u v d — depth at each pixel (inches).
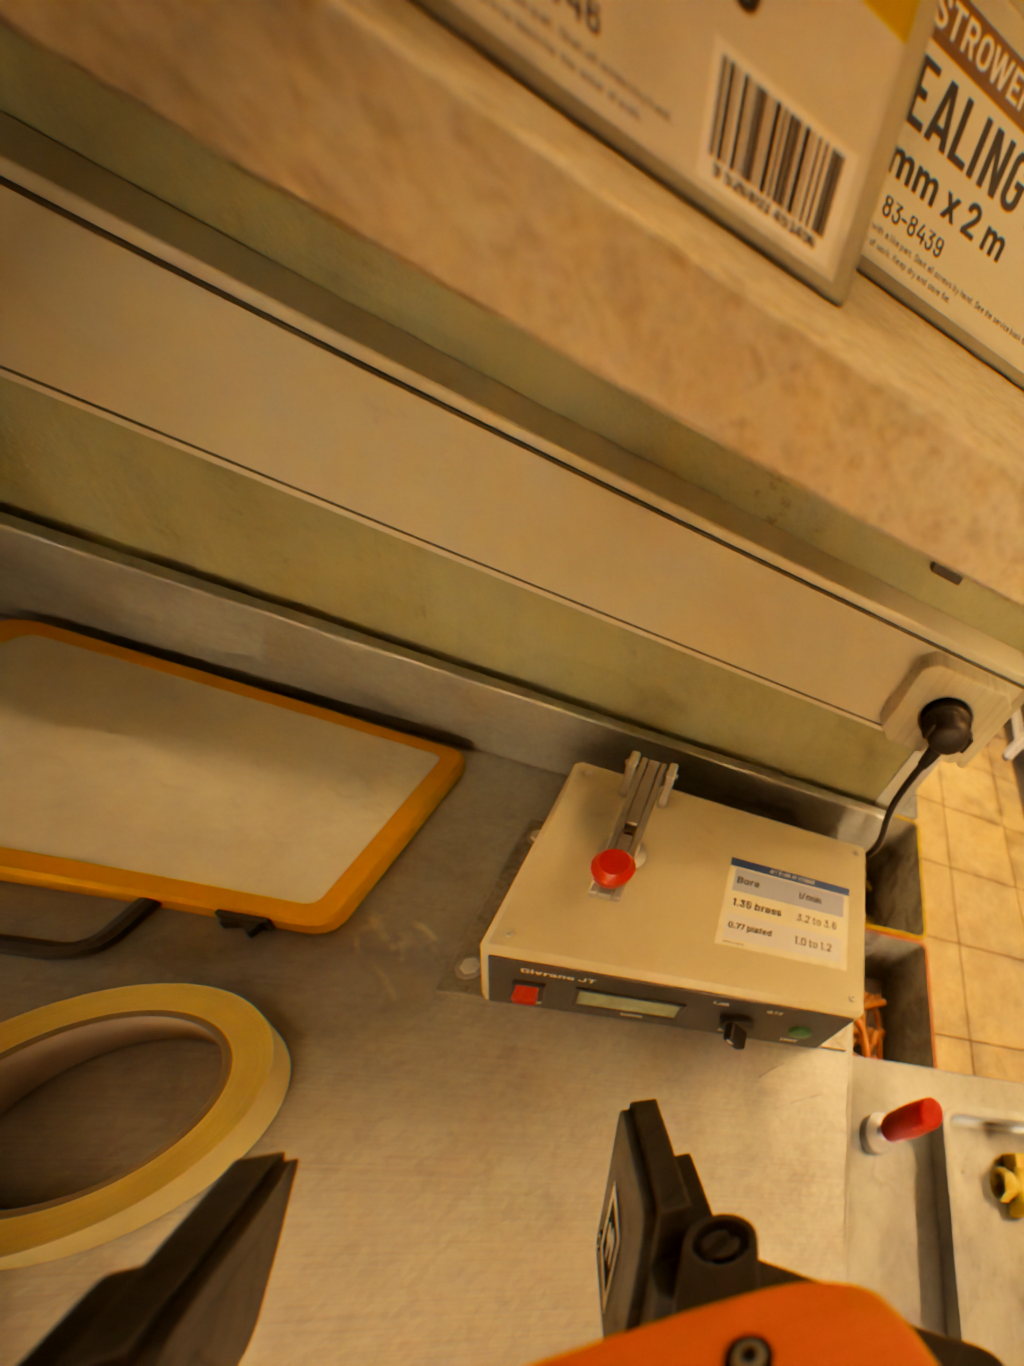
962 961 67.82
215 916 13.86
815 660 15.70
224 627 15.92
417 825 16.82
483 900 16.72
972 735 16.03
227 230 10.75
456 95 2.41
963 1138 23.67
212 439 11.85
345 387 11.11
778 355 2.99
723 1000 14.95
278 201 10.45
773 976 15.50
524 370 12.09
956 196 4.89
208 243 10.39
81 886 12.93
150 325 10.56
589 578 13.91
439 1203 12.74
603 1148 14.57
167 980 12.96
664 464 13.37
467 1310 12.05
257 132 2.50
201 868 13.85
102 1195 10.09
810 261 3.43
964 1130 23.90
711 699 18.75
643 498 12.60
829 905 17.82
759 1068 17.49
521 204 2.61
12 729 13.95
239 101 2.45
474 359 11.97
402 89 2.40
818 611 14.54
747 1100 16.80
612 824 15.99
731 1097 16.64
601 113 2.96
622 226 2.65
